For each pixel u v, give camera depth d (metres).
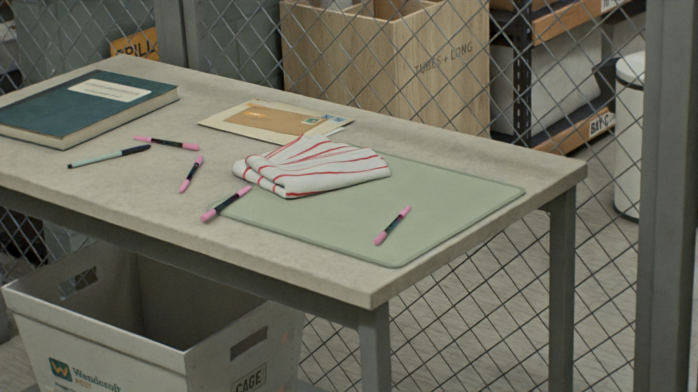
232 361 2.598
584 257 3.901
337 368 3.419
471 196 2.234
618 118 4.044
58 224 2.421
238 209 2.230
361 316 2.015
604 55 4.834
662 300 2.398
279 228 2.158
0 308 3.574
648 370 2.476
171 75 2.858
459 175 2.313
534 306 3.658
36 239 3.904
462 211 2.184
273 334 2.678
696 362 3.369
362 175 2.297
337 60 3.988
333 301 2.053
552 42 4.405
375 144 2.465
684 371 2.455
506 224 2.195
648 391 2.491
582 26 4.540
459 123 4.163
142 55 3.713
